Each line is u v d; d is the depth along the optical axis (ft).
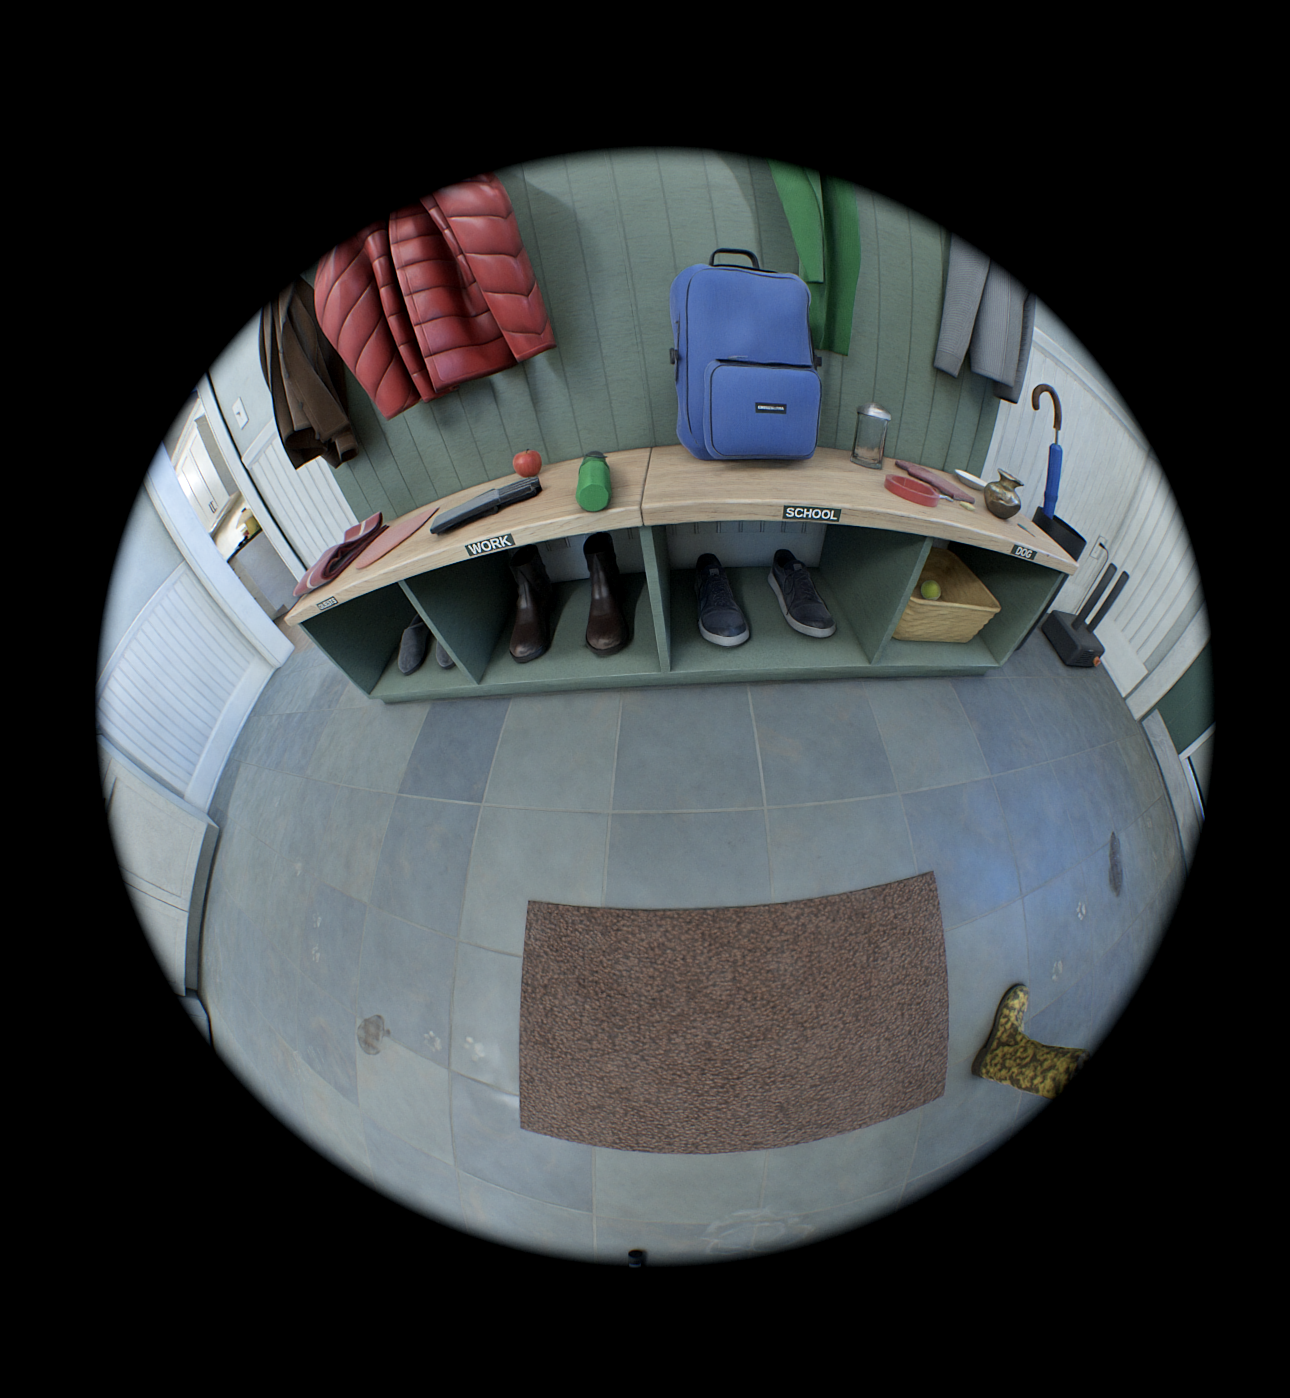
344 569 1.848
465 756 2.467
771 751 2.208
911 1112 0.586
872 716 2.250
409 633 2.811
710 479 1.487
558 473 1.957
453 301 0.788
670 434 2.041
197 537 1.625
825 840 1.803
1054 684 2.069
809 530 2.729
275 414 0.789
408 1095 0.834
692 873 1.811
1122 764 1.275
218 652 2.809
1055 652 2.304
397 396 1.229
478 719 2.677
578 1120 0.899
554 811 2.131
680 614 2.738
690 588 2.943
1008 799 1.625
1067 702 1.909
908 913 1.405
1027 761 1.735
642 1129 0.862
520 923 1.699
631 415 1.915
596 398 1.792
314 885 1.788
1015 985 0.828
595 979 1.466
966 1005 0.932
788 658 2.332
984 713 2.079
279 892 1.693
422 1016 1.268
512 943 1.622
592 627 2.529
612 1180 0.598
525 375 1.576
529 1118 0.881
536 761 2.373
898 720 2.194
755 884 1.722
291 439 1.081
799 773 2.086
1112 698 1.718
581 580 3.250
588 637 2.524
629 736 2.412
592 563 2.472
